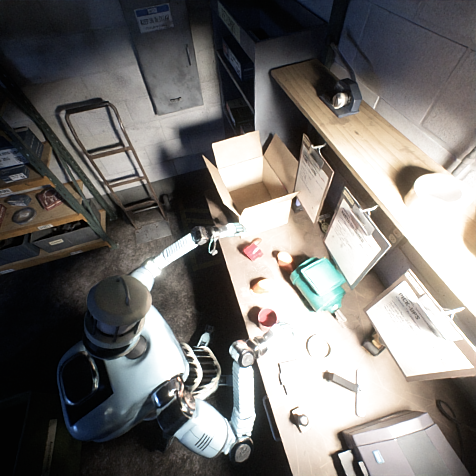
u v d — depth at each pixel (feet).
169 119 6.890
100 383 2.415
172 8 4.845
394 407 3.043
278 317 3.728
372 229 2.339
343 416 3.030
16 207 7.102
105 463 5.317
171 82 5.808
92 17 4.966
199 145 7.795
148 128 6.930
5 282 7.938
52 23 4.904
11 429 5.253
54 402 4.787
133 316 1.817
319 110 3.033
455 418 2.945
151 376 2.477
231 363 6.108
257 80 3.851
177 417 2.385
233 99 6.803
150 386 2.456
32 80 5.474
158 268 4.032
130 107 6.375
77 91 5.817
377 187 2.299
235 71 5.122
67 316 7.138
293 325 3.647
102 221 8.378
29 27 4.880
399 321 2.339
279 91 4.086
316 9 3.763
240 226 3.888
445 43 2.273
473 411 2.988
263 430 5.356
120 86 5.958
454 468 2.359
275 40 3.498
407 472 2.351
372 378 3.213
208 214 8.736
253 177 5.101
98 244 7.865
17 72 5.323
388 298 2.397
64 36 5.076
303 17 4.028
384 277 3.881
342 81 2.899
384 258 3.765
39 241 7.306
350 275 2.964
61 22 4.920
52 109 5.971
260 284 3.780
